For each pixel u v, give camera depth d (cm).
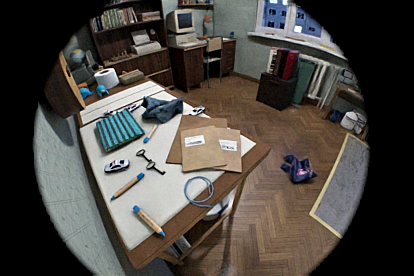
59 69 37.3
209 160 50.0
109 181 47.0
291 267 84.0
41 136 31.1
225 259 92.1
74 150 55.3
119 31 190.0
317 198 116.6
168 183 45.9
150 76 234.7
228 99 241.1
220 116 208.0
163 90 93.7
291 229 101.9
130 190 44.6
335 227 97.2
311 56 190.1
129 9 165.3
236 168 47.9
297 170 130.9
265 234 101.5
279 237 99.0
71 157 47.7
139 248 33.1
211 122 66.4
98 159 54.2
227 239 101.1
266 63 250.1
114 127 62.8
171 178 47.1
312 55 188.3
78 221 28.6
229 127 64.0
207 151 52.9
